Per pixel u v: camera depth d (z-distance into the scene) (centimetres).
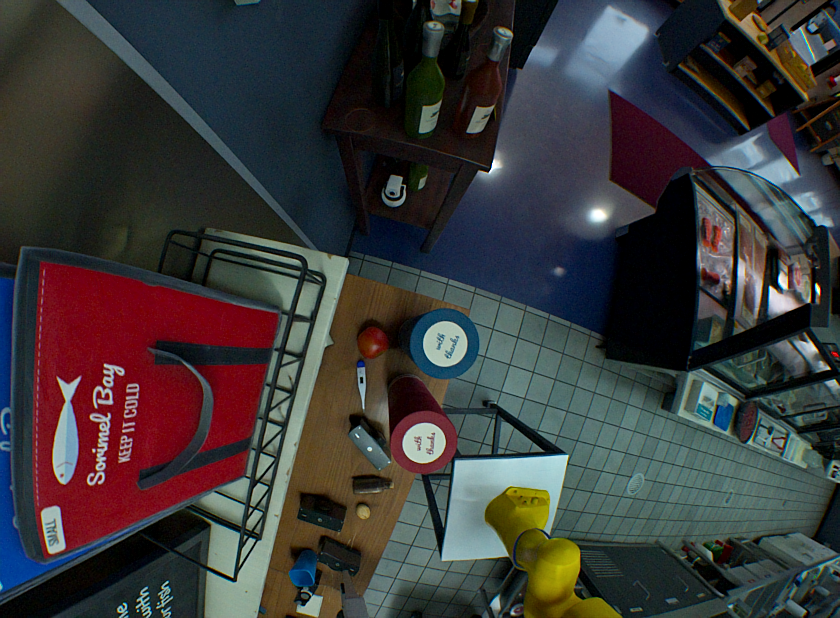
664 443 147.9
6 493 12.3
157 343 22.7
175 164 29.4
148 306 21.2
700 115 119.5
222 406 31.7
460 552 84.6
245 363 33.4
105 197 22.0
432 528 166.6
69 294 14.8
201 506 42.8
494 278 154.2
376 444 67.0
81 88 13.6
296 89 47.9
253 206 51.5
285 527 78.3
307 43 42.6
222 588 44.0
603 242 145.5
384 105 60.1
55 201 16.8
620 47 124.7
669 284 97.3
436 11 48.1
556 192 146.5
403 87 60.5
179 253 36.6
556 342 152.9
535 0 78.2
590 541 156.5
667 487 148.8
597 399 152.2
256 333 33.8
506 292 154.1
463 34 44.0
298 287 28.6
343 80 61.6
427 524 166.7
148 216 28.8
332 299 38.6
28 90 9.3
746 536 135.5
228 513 42.4
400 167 124.1
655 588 94.8
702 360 73.6
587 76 134.3
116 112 18.5
